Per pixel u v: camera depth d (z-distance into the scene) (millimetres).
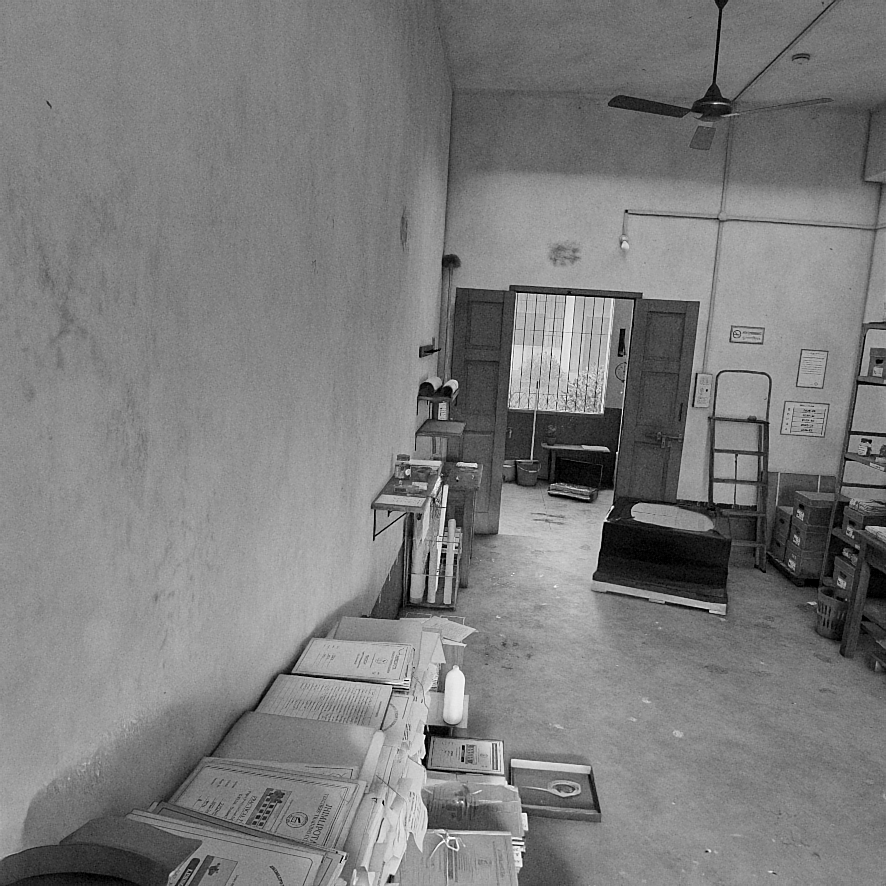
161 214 959
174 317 1025
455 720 2658
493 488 5616
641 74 4577
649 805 2453
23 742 729
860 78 4294
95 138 786
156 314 970
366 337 2525
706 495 5522
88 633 850
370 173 2374
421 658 2015
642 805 2452
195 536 1157
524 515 6368
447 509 5602
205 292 1127
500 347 5394
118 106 826
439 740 2610
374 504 2870
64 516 786
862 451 4395
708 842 2270
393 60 2635
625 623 4065
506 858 1610
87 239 790
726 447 5435
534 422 7906
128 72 840
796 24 3643
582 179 5162
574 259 5277
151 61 891
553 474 7707
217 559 1261
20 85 651
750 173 5038
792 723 3037
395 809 1252
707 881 2095
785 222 5066
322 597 2118
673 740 2875
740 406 5365
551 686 3286
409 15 2923
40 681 756
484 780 2253
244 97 1217
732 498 5506
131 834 781
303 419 1771
